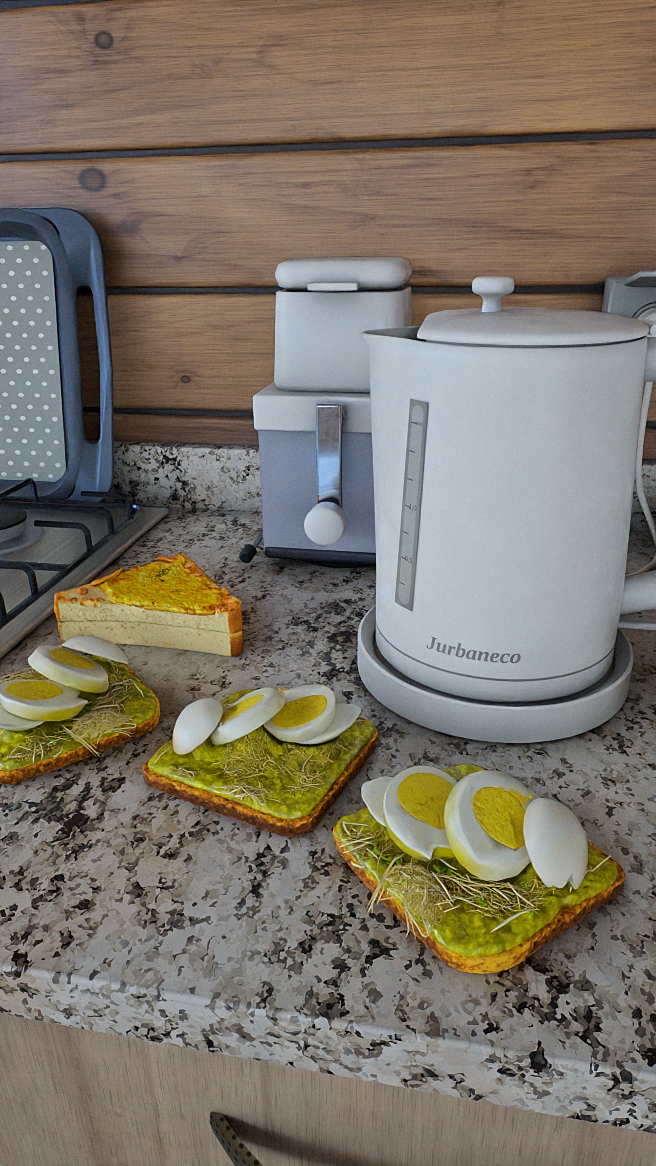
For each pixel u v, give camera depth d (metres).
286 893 0.357
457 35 0.665
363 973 0.318
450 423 0.414
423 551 0.449
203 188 0.754
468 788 0.354
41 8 0.719
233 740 0.412
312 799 0.397
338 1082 0.344
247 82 0.710
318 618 0.615
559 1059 0.284
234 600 0.555
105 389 0.804
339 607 0.633
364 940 0.333
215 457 0.843
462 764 0.422
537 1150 0.337
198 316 0.806
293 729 0.420
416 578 0.458
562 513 0.417
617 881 0.348
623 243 0.705
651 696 0.505
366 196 0.730
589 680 0.472
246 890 0.359
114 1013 0.321
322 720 0.420
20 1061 0.385
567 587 0.435
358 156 0.717
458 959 0.315
